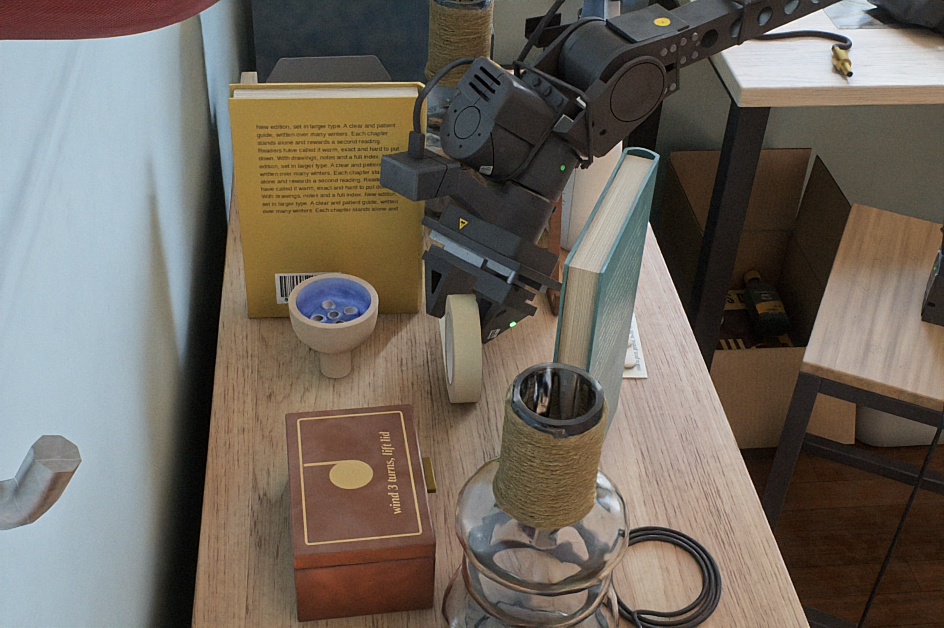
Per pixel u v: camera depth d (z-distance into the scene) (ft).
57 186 1.862
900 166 7.369
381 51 4.014
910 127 7.195
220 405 3.058
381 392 3.124
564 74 3.010
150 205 2.796
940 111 7.147
